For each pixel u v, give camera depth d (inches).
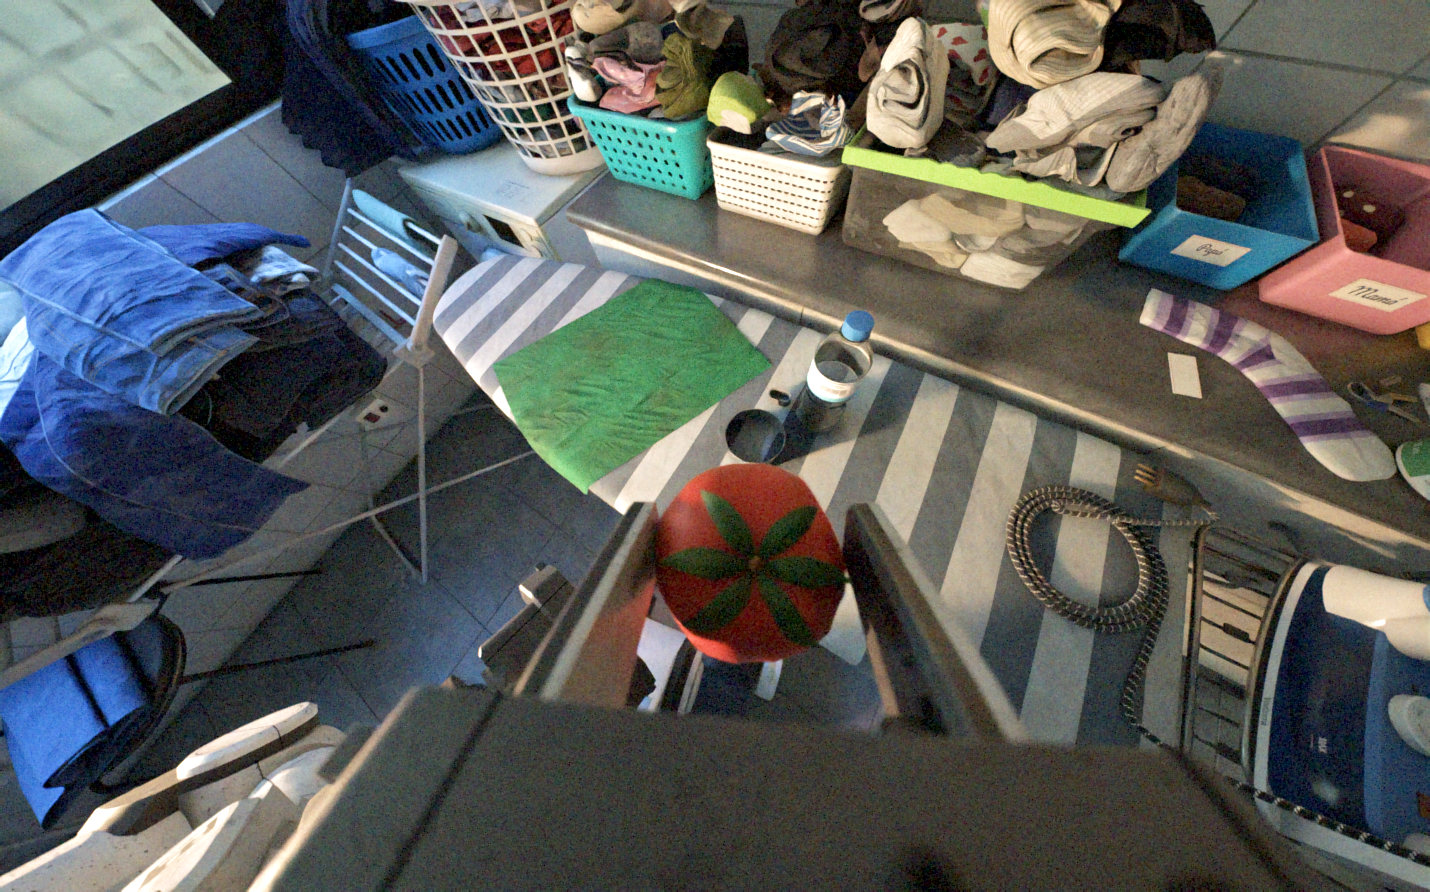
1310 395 14.48
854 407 19.11
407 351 31.02
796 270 21.21
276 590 48.90
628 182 27.28
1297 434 14.04
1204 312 16.80
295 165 33.77
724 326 22.49
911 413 18.62
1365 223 16.75
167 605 39.16
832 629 14.70
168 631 31.95
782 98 20.75
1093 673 13.09
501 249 39.64
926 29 13.13
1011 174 14.56
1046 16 11.71
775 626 3.16
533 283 26.30
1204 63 17.71
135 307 20.23
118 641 30.74
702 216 24.44
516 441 58.12
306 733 11.28
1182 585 14.05
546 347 23.24
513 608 46.60
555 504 52.56
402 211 42.87
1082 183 13.47
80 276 20.55
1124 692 12.68
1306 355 15.60
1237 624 25.02
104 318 19.63
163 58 74.88
